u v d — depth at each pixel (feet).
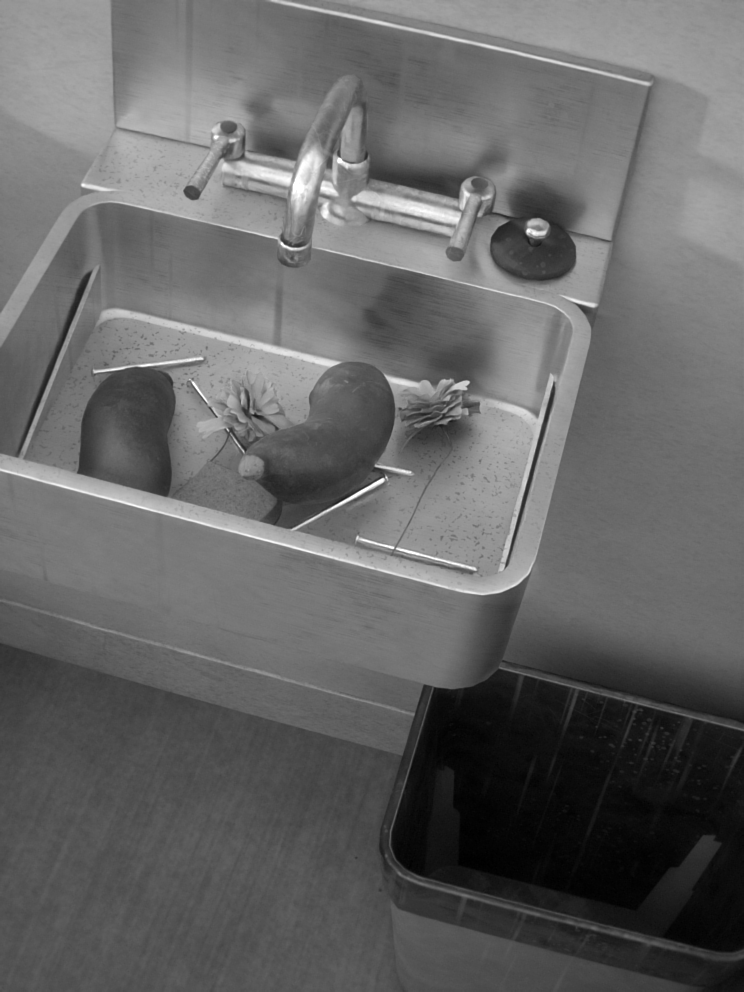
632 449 4.845
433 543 4.028
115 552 3.707
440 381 4.226
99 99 4.345
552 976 5.220
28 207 4.728
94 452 3.860
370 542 3.982
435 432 4.258
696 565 5.168
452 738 5.586
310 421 3.947
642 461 4.872
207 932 5.938
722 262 4.221
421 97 4.010
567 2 3.750
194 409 4.241
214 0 3.939
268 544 3.520
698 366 4.522
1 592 6.387
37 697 6.514
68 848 6.104
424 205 4.105
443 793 5.812
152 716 6.507
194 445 4.164
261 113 4.178
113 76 4.207
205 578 3.691
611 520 5.111
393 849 4.869
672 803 5.571
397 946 5.509
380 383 4.039
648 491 4.965
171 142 4.322
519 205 4.191
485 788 5.775
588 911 6.089
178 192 4.195
